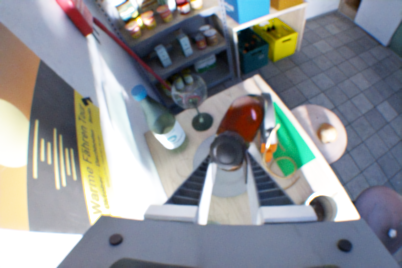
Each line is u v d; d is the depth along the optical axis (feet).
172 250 0.231
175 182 2.056
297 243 0.216
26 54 0.753
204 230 0.262
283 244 0.219
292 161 1.796
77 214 0.713
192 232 0.260
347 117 4.899
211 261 0.210
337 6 6.227
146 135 2.369
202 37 4.804
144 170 1.819
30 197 0.524
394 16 4.168
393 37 4.675
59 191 0.675
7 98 0.565
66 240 0.592
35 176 0.584
